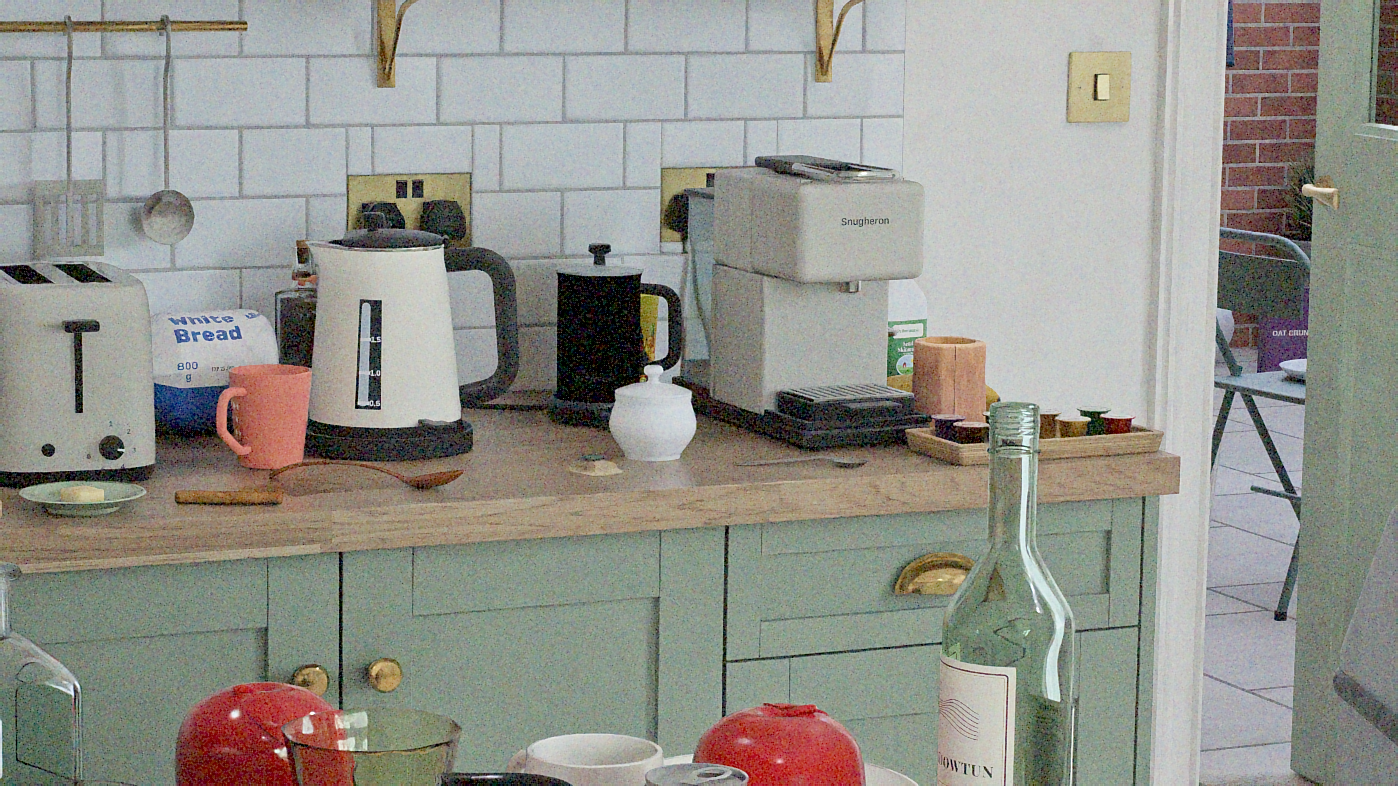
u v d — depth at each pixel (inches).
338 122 150.71
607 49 155.47
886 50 161.34
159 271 148.39
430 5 151.71
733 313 146.22
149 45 146.76
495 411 150.49
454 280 153.95
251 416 134.41
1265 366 417.65
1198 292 170.05
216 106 148.34
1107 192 167.64
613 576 133.32
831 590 137.70
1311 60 443.10
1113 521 142.35
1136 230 168.61
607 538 132.99
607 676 134.14
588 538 132.66
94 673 125.60
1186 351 169.85
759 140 159.20
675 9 156.56
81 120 146.01
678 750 135.51
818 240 140.66
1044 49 165.10
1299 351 418.42
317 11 149.62
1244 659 266.63
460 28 152.43
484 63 153.12
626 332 146.68
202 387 141.63
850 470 136.90
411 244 137.56
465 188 153.66
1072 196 166.86
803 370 144.76
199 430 142.22
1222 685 257.87
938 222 164.02
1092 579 142.69
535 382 156.26
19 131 145.06
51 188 144.48
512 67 153.69
